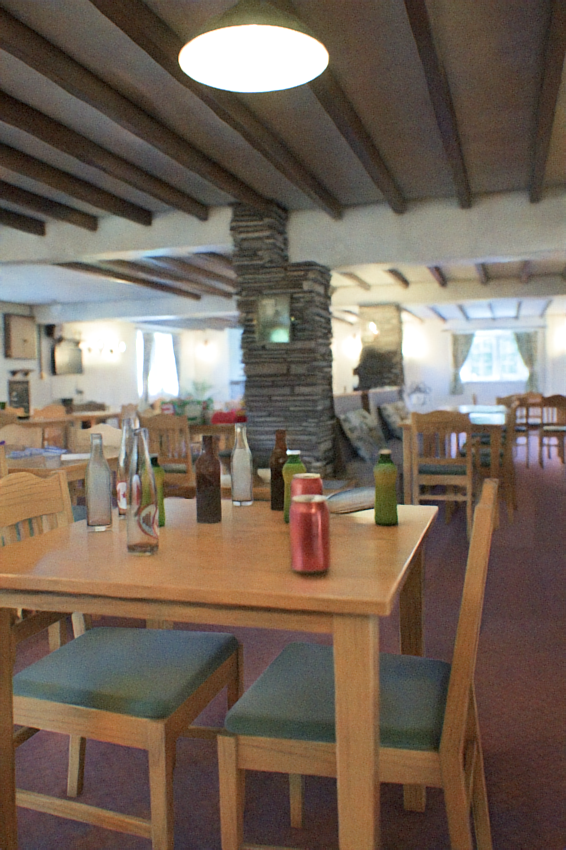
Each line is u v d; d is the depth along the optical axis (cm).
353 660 111.0
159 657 160.4
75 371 1118.8
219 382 1553.9
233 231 513.4
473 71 301.1
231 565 127.4
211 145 387.8
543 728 221.3
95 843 170.4
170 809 142.0
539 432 867.9
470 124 363.8
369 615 109.8
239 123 326.6
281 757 132.5
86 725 146.9
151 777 140.6
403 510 176.9
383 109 341.5
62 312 1015.4
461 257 503.3
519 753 206.9
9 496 166.7
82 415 810.6
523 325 1385.1
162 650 164.3
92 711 146.1
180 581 117.8
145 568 126.6
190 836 172.2
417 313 1298.2
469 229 500.6
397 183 470.4
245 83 162.1
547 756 204.9
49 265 698.9
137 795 189.9
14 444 392.9
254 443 516.4
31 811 183.8
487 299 851.4
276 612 114.8
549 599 348.8
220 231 518.5
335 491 429.8
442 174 451.9
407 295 877.2
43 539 152.6
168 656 161.2
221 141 382.1
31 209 476.9
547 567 407.2
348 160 419.1
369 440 565.2
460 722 124.4
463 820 125.3
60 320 1017.0
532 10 251.7
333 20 255.6
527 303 1163.6
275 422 513.8
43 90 310.9
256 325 504.6
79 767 189.2
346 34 266.3
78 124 352.2
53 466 291.4
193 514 177.8
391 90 319.4
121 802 186.9
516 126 367.9
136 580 119.0
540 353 1379.1
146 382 1332.5
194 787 193.1
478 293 853.4
